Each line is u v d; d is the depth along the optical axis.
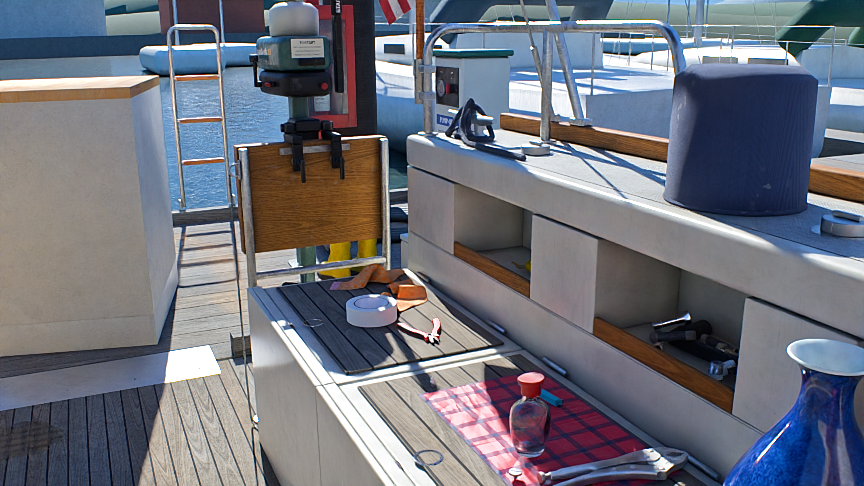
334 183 2.177
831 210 1.175
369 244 3.410
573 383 1.458
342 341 1.649
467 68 3.556
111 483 1.916
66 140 2.542
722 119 1.120
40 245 2.613
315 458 1.512
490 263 1.728
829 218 1.044
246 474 1.961
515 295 1.641
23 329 2.675
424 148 1.986
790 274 0.972
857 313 0.888
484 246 1.936
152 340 2.785
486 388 1.424
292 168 2.116
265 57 2.174
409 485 1.119
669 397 1.219
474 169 1.744
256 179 2.081
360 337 1.670
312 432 1.507
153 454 2.053
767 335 1.019
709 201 1.157
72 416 2.258
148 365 2.604
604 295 1.385
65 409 2.300
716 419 1.126
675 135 1.203
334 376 1.494
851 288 0.892
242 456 2.045
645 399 1.276
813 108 1.132
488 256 1.892
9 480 1.922
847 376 0.727
